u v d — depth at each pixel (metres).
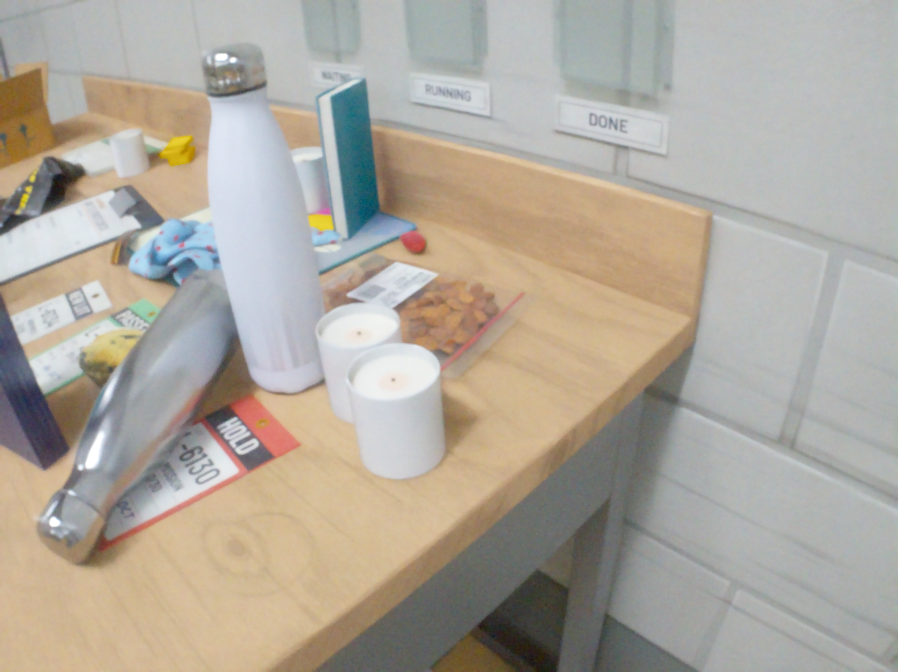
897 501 0.504
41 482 0.440
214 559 0.383
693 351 0.611
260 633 0.338
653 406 0.677
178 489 0.432
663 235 0.562
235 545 0.392
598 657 0.969
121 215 0.864
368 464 0.440
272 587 0.365
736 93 0.472
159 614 0.347
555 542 0.609
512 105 0.639
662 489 0.717
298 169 0.784
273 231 0.442
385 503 0.419
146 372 0.434
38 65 1.264
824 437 0.539
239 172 0.419
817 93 0.424
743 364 0.575
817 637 0.629
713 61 0.473
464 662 1.036
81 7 1.413
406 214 0.806
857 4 0.371
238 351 0.575
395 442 0.417
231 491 0.432
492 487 0.426
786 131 0.456
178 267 0.672
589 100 0.571
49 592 0.356
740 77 0.463
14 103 1.191
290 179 0.442
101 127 1.407
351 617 0.357
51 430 0.451
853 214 0.444
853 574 0.565
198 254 0.653
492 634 1.201
